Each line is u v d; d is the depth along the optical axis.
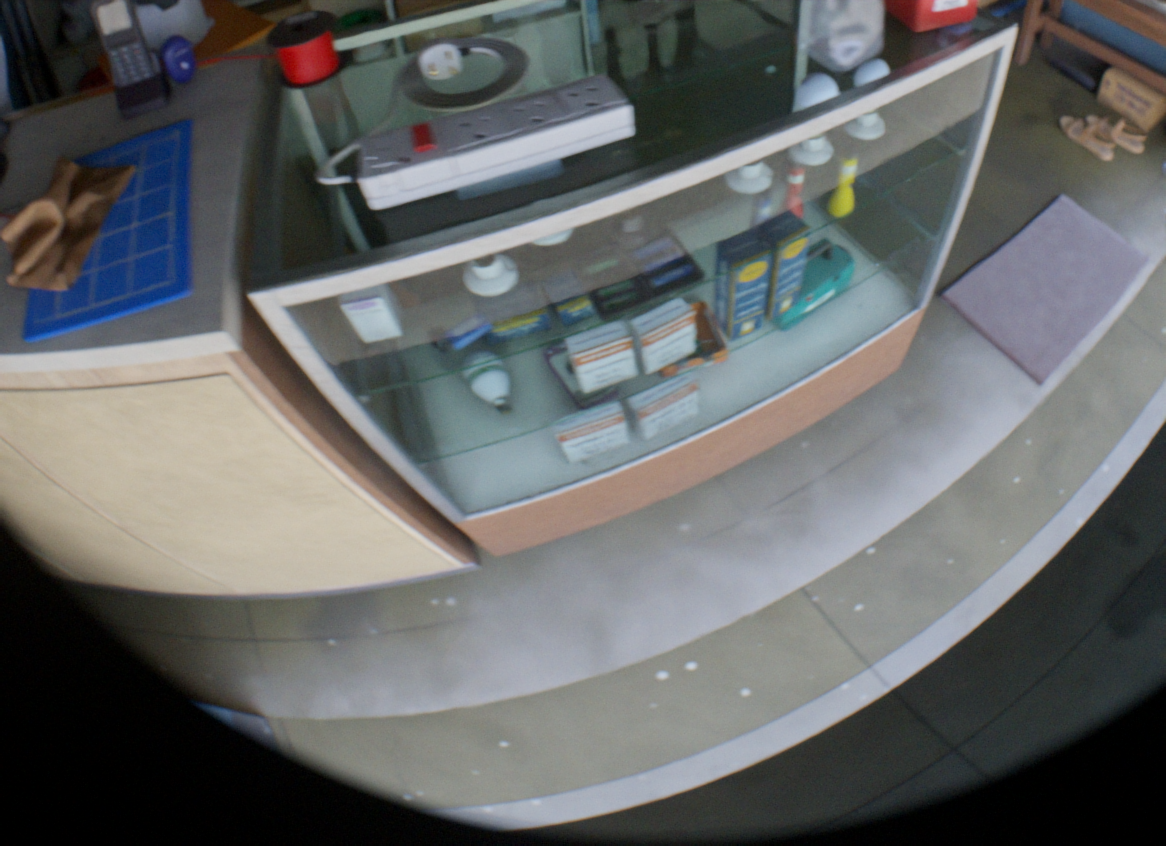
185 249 0.392
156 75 0.595
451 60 0.659
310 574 0.517
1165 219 1.371
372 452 0.559
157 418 0.329
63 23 1.331
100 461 0.299
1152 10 1.688
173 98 0.611
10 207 0.371
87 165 0.466
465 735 0.381
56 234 0.348
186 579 0.408
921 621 0.586
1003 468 0.854
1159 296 1.133
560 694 0.500
